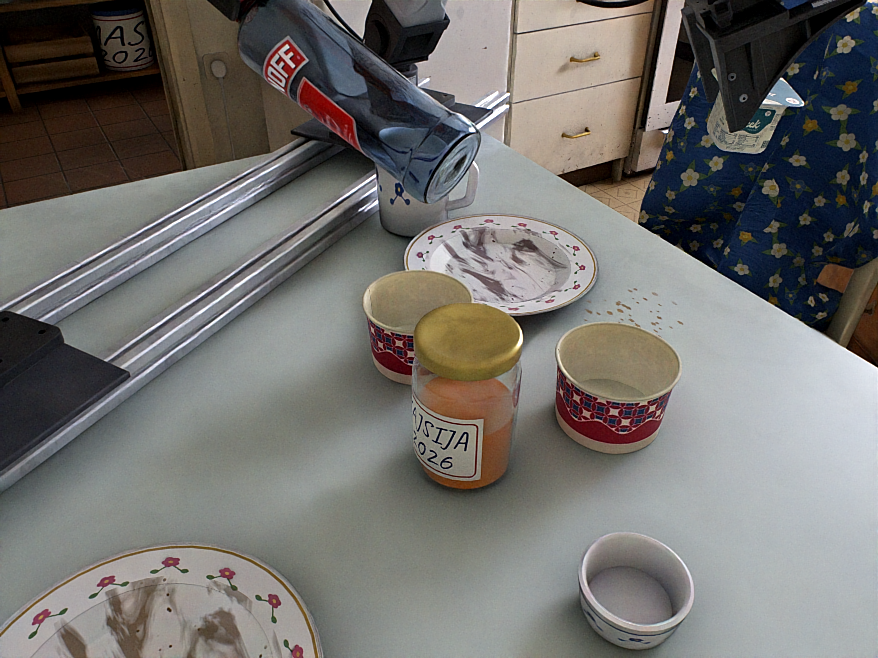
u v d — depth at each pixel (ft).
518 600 1.416
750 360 2.016
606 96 7.730
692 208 4.051
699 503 1.610
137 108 10.535
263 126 7.941
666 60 7.706
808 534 1.544
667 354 1.764
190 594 1.382
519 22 6.702
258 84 7.674
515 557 1.496
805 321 3.688
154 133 9.770
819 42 3.379
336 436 1.774
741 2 1.676
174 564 1.415
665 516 1.581
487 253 2.446
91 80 10.610
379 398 1.886
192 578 1.396
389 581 1.449
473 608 1.402
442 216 2.564
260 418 1.824
